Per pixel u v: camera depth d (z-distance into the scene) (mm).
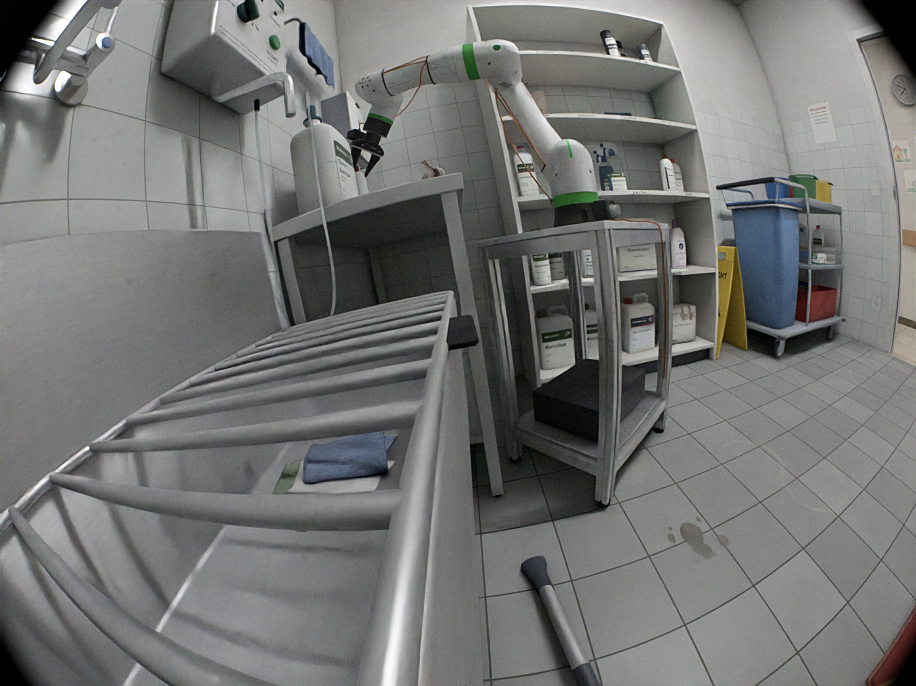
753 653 241
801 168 1115
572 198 726
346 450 462
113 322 222
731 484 650
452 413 197
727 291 1276
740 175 1323
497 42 601
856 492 349
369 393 678
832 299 1036
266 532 338
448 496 121
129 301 249
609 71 1040
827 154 816
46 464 106
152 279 289
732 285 1325
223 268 454
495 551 710
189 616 192
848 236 889
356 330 380
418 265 1570
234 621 202
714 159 1311
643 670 330
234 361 391
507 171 1124
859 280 879
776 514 484
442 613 69
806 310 1061
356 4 1028
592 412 788
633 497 756
